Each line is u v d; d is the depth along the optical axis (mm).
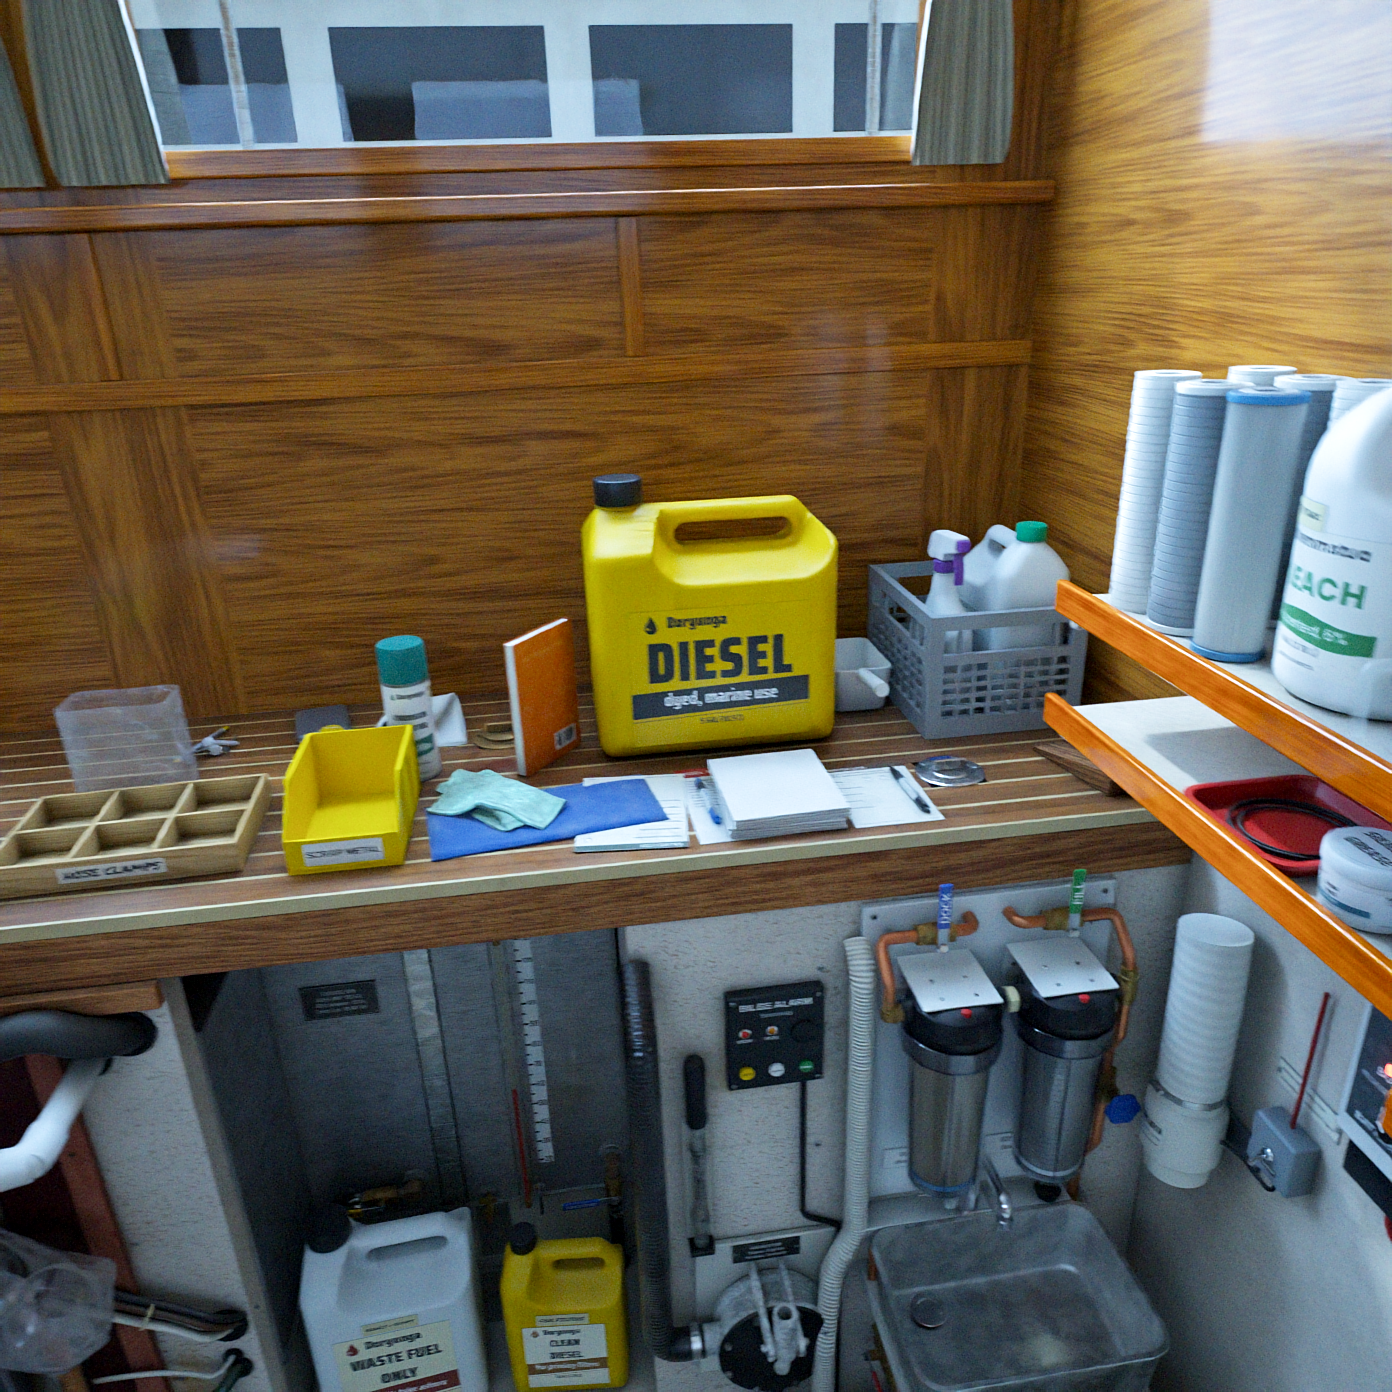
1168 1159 1316
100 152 1392
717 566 1467
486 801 1352
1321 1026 1144
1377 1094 961
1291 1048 1209
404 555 1681
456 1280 1560
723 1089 1406
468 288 1551
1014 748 1514
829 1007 1381
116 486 1581
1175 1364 1522
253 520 1628
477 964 1642
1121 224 1412
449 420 1615
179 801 1361
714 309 1611
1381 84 968
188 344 1525
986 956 1373
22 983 1197
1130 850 1353
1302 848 939
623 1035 1267
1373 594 821
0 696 1671
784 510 1506
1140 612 1140
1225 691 905
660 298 1594
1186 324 1289
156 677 1696
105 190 1440
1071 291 1558
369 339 1557
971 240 1629
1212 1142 1294
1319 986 1153
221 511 1616
